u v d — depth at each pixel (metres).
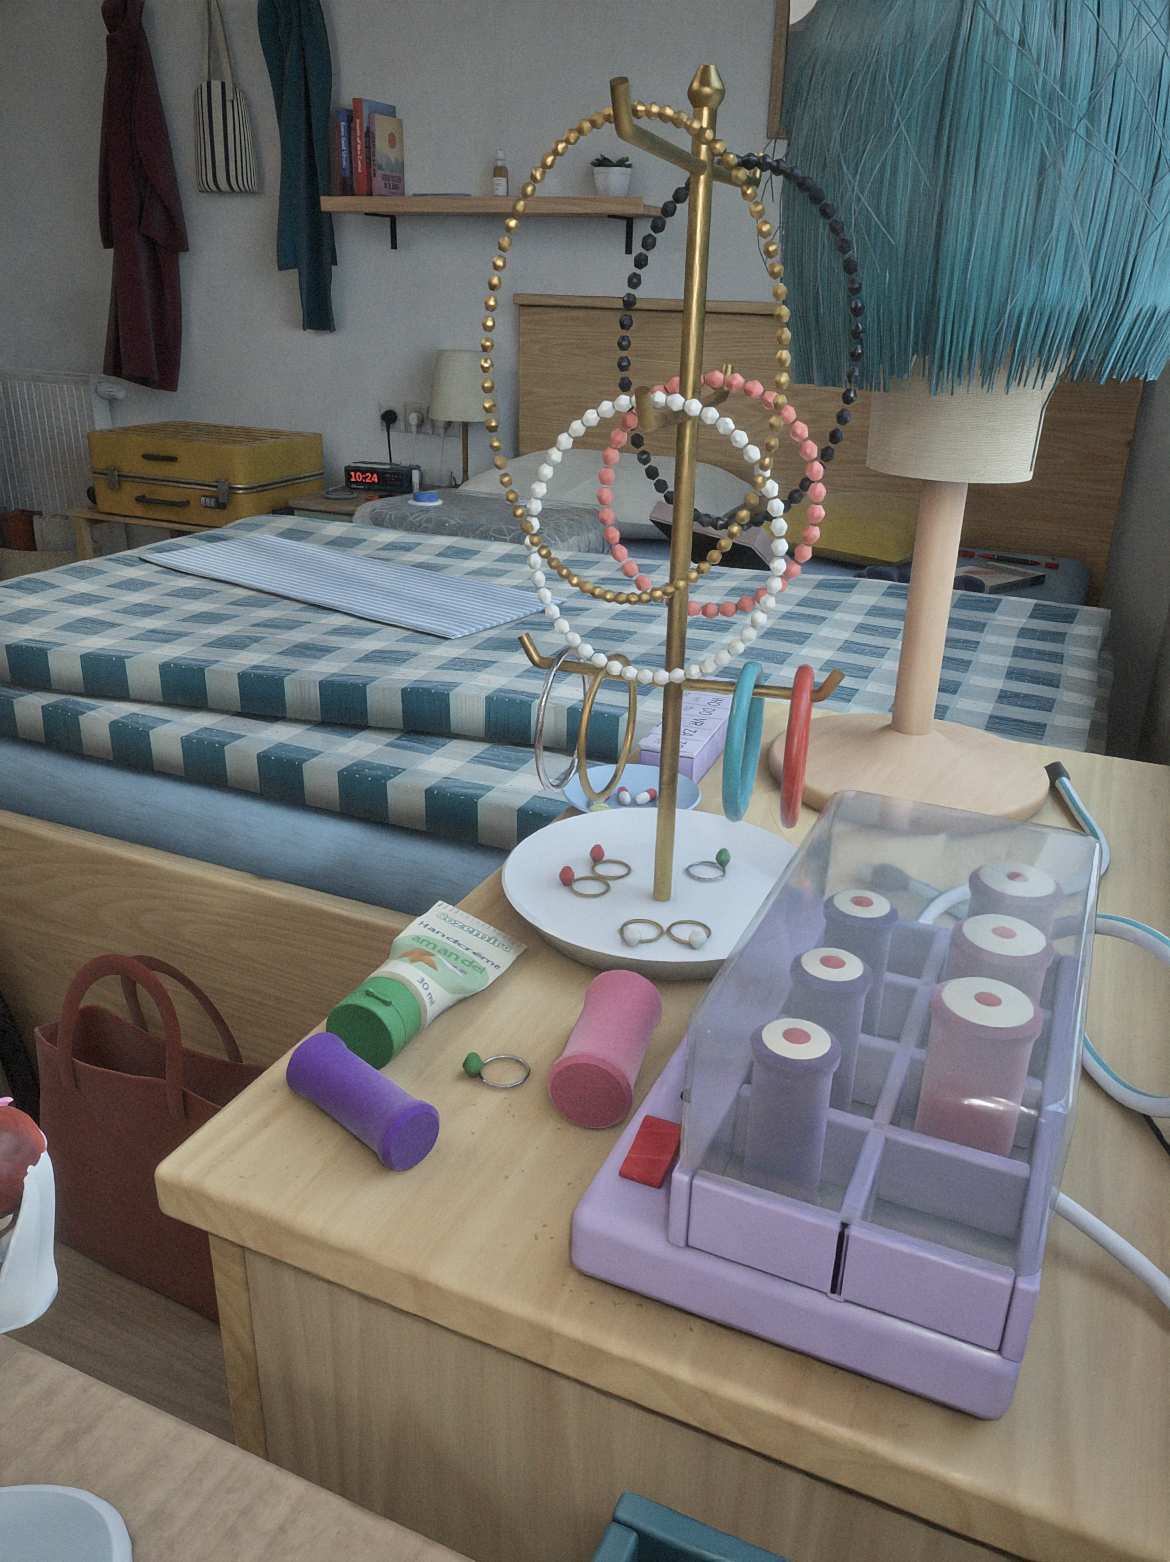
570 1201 0.395
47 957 1.458
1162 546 2.586
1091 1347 0.346
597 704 1.279
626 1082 0.418
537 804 1.172
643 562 1.903
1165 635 2.526
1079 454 2.548
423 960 0.479
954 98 0.522
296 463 3.189
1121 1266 0.375
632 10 2.643
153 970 1.266
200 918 1.320
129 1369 1.257
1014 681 1.394
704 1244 0.333
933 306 0.558
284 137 2.980
